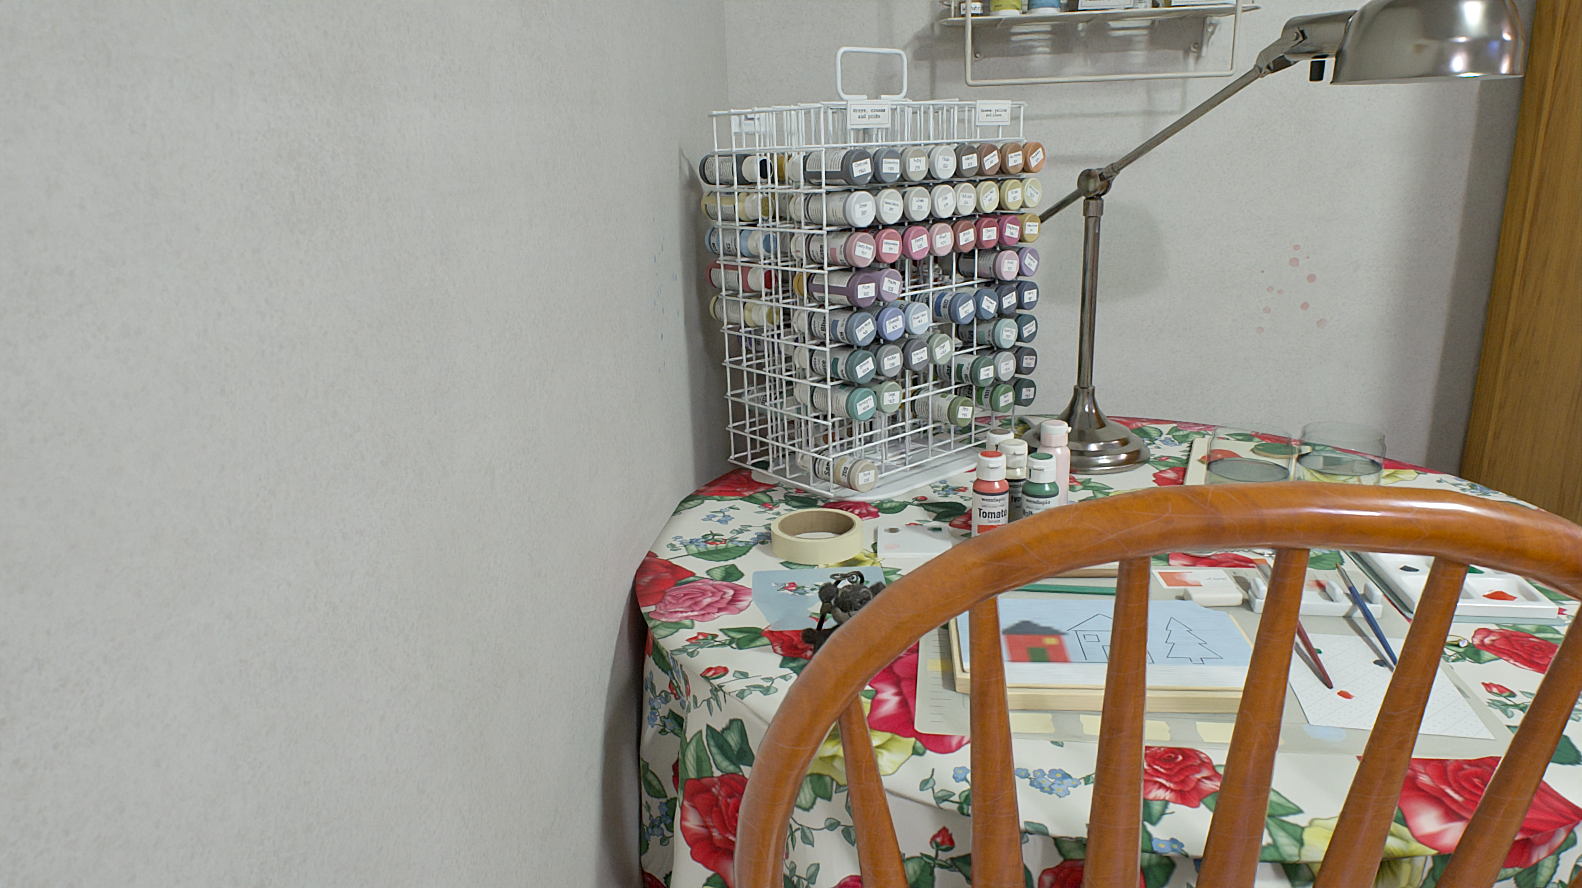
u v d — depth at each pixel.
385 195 0.505
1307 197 1.399
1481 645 0.768
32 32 0.298
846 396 1.045
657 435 1.049
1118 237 1.447
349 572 0.473
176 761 0.359
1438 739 0.650
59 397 0.309
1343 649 0.767
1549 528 0.364
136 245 0.341
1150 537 0.380
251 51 0.400
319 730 0.448
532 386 0.703
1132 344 1.490
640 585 0.934
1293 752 0.645
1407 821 0.573
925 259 1.291
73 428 0.315
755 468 1.182
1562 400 1.234
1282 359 1.469
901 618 0.416
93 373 0.323
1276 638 0.402
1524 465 1.313
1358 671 0.735
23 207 0.296
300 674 0.434
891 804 0.639
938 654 0.787
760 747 0.476
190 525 0.367
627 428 0.939
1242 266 1.437
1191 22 1.351
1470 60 0.784
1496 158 1.353
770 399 1.212
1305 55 0.926
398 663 0.518
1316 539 0.371
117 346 0.333
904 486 1.168
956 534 1.030
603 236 0.865
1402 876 0.572
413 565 0.534
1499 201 1.369
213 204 0.379
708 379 1.313
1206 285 1.452
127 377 0.337
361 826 0.482
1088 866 0.477
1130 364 1.499
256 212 0.404
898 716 0.706
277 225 0.418
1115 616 0.412
